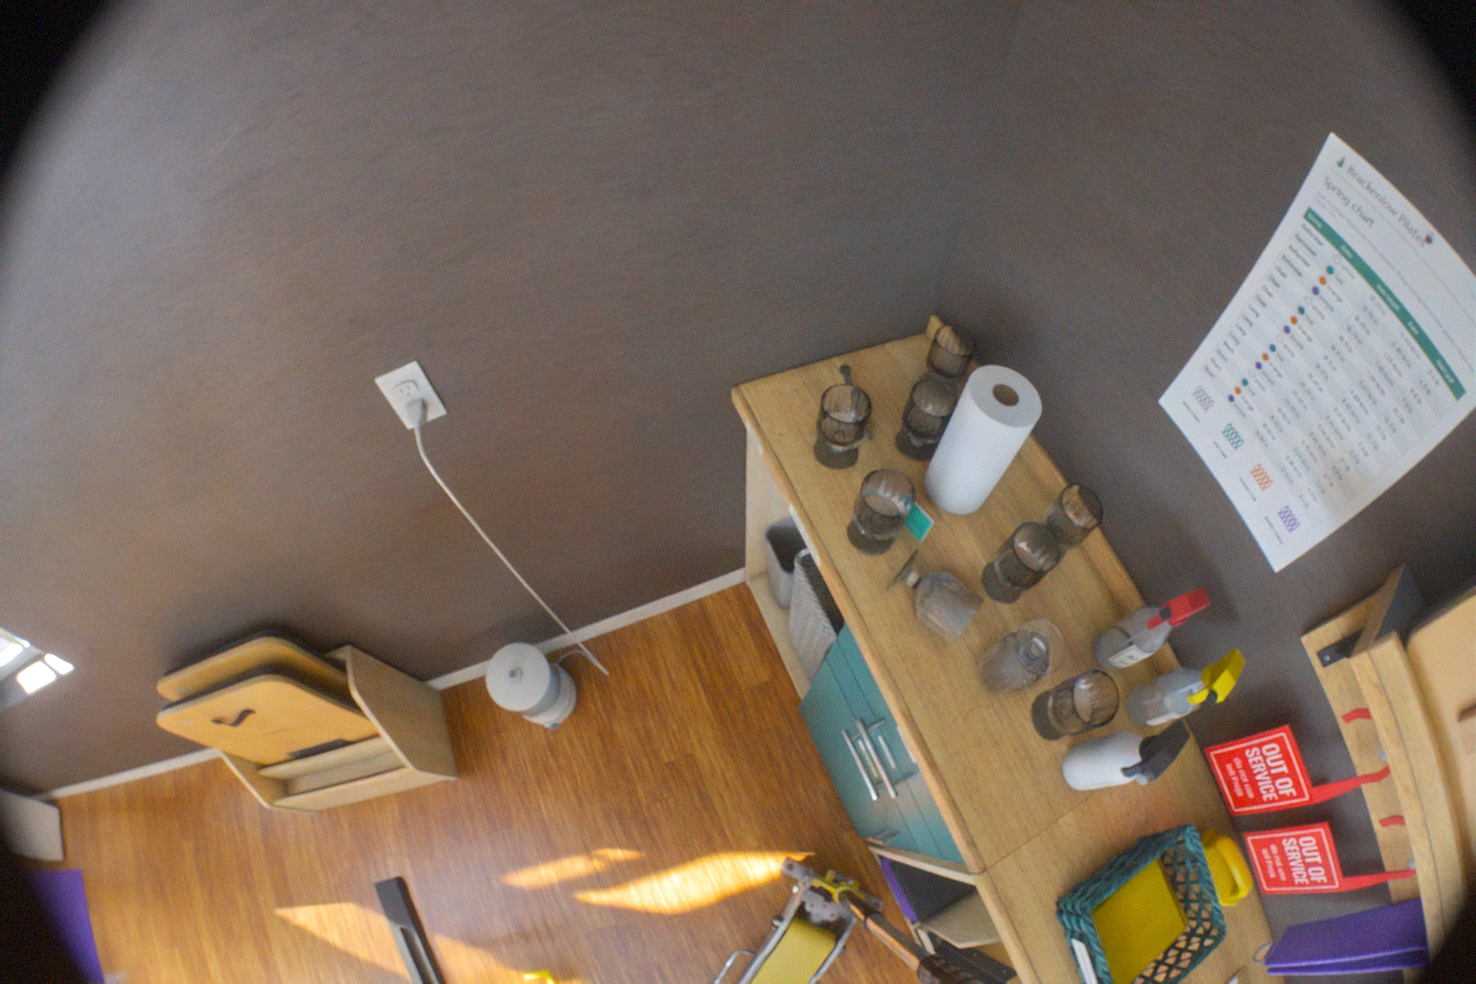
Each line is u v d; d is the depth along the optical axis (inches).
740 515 55.76
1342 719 14.44
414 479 32.59
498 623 53.70
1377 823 11.25
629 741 58.91
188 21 6.72
